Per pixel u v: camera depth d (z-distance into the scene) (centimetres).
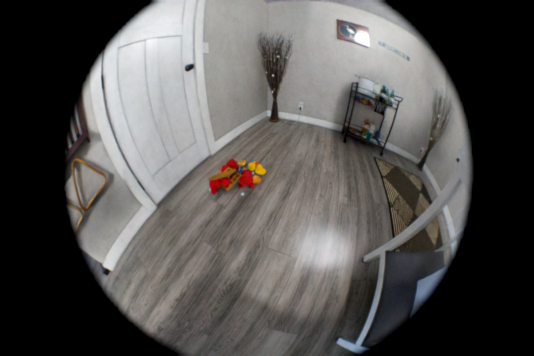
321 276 48.5
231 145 145.7
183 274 44.7
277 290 44.6
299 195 92.1
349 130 155.4
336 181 102.4
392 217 67.3
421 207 64.8
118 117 32.9
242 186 95.1
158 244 54.5
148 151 64.0
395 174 107.2
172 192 90.1
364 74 113.6
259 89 176.4
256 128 182.8
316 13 73.4
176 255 52.6
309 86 166.4
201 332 18.1
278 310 35.5
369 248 55.1
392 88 99.7
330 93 159.2
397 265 25.8
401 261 26.2
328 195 91.3
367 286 36.1
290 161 122.8
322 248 61.3
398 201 77.8
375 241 57.5
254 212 81.4
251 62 132.1
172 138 81.2
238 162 116.0
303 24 96.9
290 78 169.5
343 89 145.6
